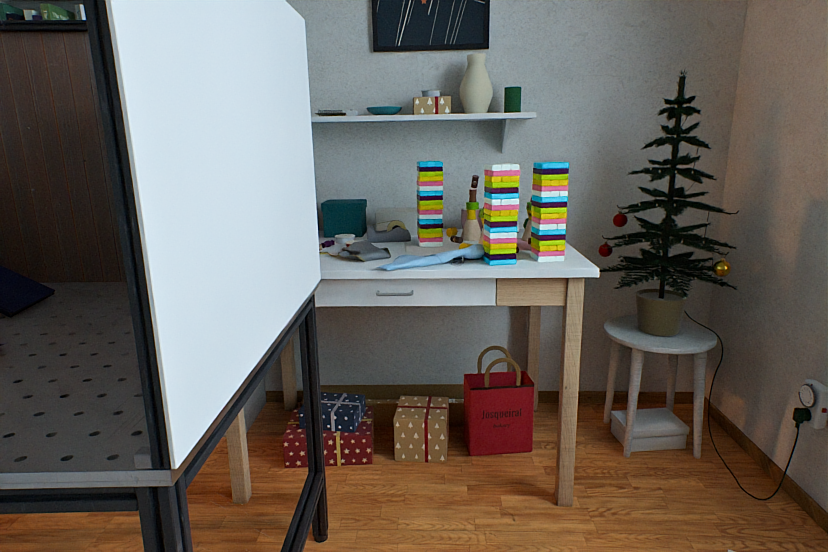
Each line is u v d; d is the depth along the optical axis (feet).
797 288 5.554
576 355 5.145
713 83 6.654
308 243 4.204
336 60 6.755
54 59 4.295
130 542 5.170
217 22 2.435
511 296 5.062
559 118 6.813
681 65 6.620
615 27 6.549
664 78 6.661
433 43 6.618
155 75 1.871
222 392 2.427
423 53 6.696
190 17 2.158
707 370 7.389
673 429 6.428
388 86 6.802
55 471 1.999
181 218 2.045
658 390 7.608
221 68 2.471
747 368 6.448
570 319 5.065
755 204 6.261
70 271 4.693
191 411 2.112
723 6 6.457
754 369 6.308
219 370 2.395
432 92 6.420
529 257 5.342
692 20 6.502
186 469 2.243
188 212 2.105
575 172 6.959
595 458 6.342
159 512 2.101
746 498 5.636
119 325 3.577
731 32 6.518
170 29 1.988
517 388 6.270
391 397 7.596
